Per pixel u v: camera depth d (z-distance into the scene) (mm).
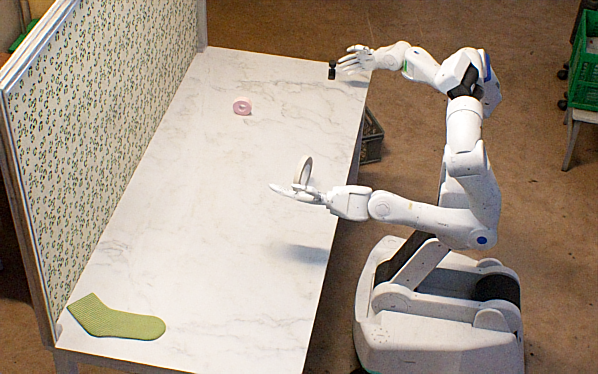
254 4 5334
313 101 3324
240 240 2753
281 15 5251
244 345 2446
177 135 3135
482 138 4435
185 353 2417
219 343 2448
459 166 2389
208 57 3518
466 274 3132
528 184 4182
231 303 2559
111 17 2533
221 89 3357
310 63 3516
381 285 3050
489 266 3132
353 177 3813
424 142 4390
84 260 2625
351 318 3517
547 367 3376
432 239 2877
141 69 2878
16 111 2023
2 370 3259
